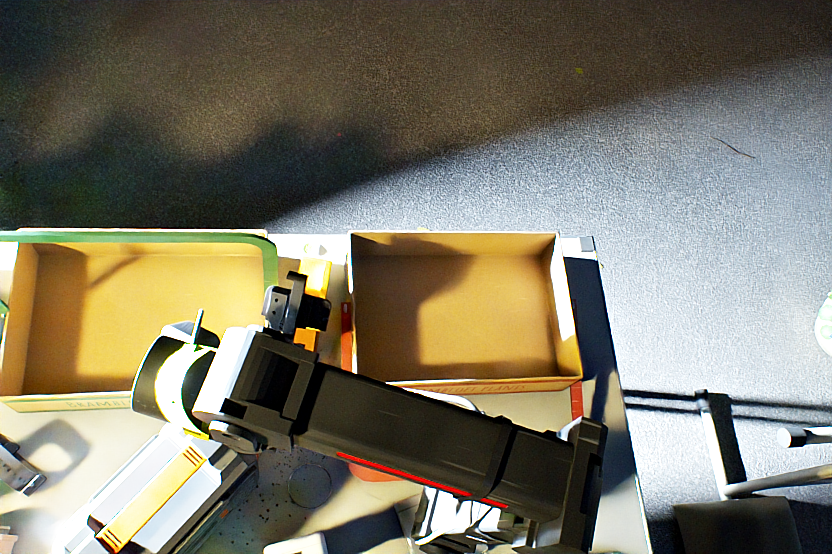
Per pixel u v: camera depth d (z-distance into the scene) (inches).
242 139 73.09
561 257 39.14
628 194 79.10
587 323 41.22
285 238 39.87
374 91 78.26
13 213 65.91
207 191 70.21
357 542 34.53
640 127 83.01
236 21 78.51
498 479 18.43
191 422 20.90
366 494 35.45
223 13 78.61
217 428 18.40
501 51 83.61
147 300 36.98
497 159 77.75
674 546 65.12
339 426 18.40
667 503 66.54
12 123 69.26
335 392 18.74
